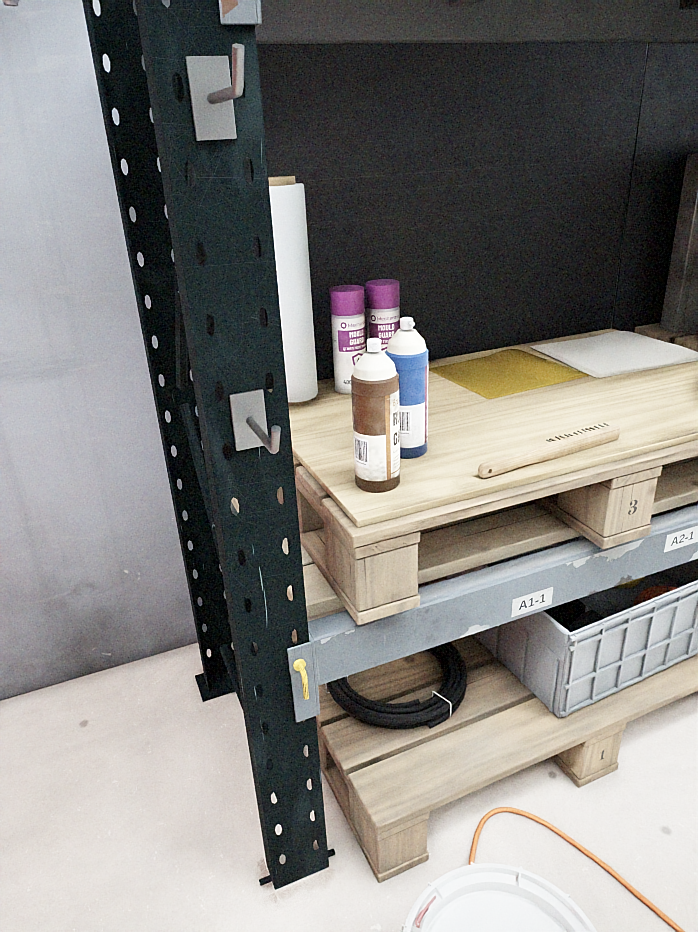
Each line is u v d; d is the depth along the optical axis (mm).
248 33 638
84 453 1440
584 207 1567
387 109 1308
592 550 1134
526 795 1300
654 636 1311
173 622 1692
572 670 1221
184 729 1490
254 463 819
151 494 1535
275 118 1238
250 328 751
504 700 1321
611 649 1262
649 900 1114
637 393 1261
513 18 1243
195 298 715
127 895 1164
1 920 1136
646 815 1250
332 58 1235
